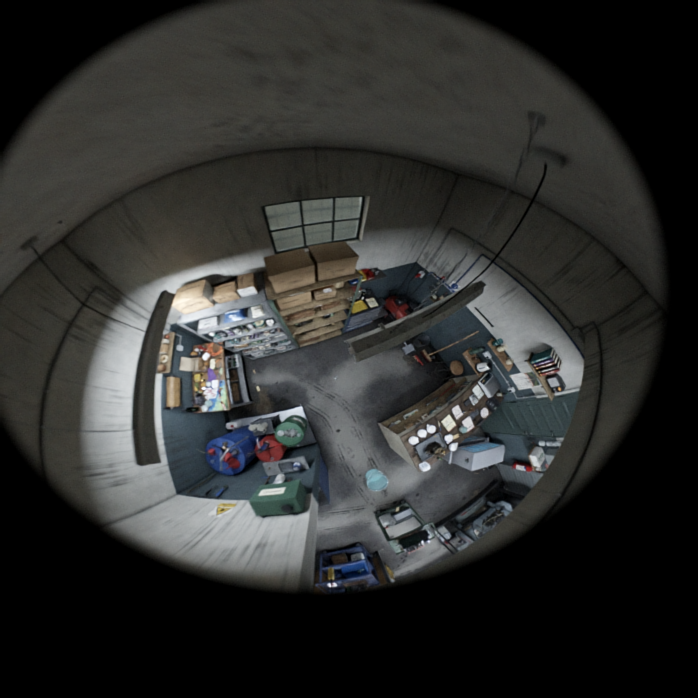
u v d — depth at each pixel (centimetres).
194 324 184.3
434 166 101.0
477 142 16.9
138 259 86.1
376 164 93.9
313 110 18.3
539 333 72.2
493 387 110.8
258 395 214.1
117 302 89.7
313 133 38.9
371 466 119.2
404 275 273.5
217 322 140.2
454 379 194.6
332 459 134.3
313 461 99.8
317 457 113.0
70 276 41.0
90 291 60.3
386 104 13.1
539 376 56.6
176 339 165.7
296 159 78.8
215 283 143.6
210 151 40.3
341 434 165.5
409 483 82.8
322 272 132.9
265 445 116.9
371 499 71.4
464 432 83.9
